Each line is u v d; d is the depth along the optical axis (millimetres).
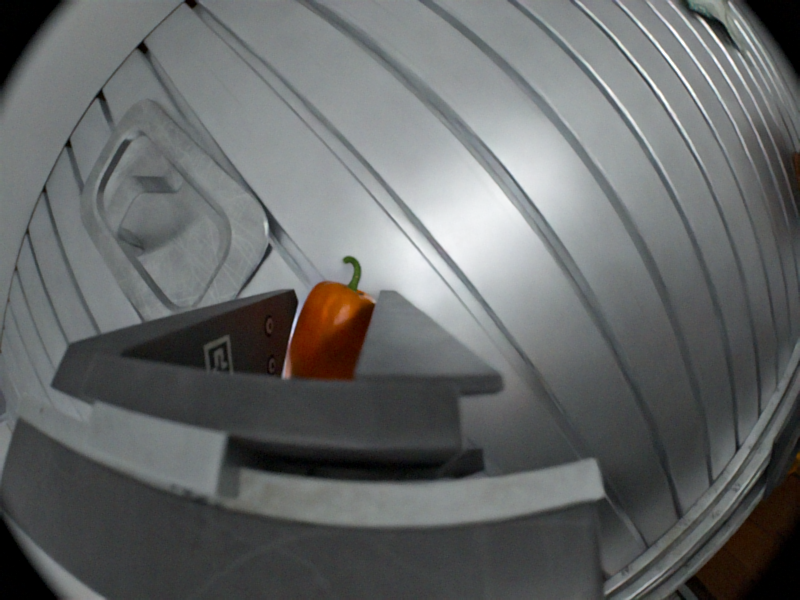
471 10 128
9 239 116
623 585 172
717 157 139
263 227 135
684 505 181
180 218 140
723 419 168
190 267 144
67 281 143
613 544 180
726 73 126
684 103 134
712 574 857
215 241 142
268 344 97
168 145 127
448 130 139
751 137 134
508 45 131
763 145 135
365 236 145
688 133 137
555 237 147
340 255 146
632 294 151
